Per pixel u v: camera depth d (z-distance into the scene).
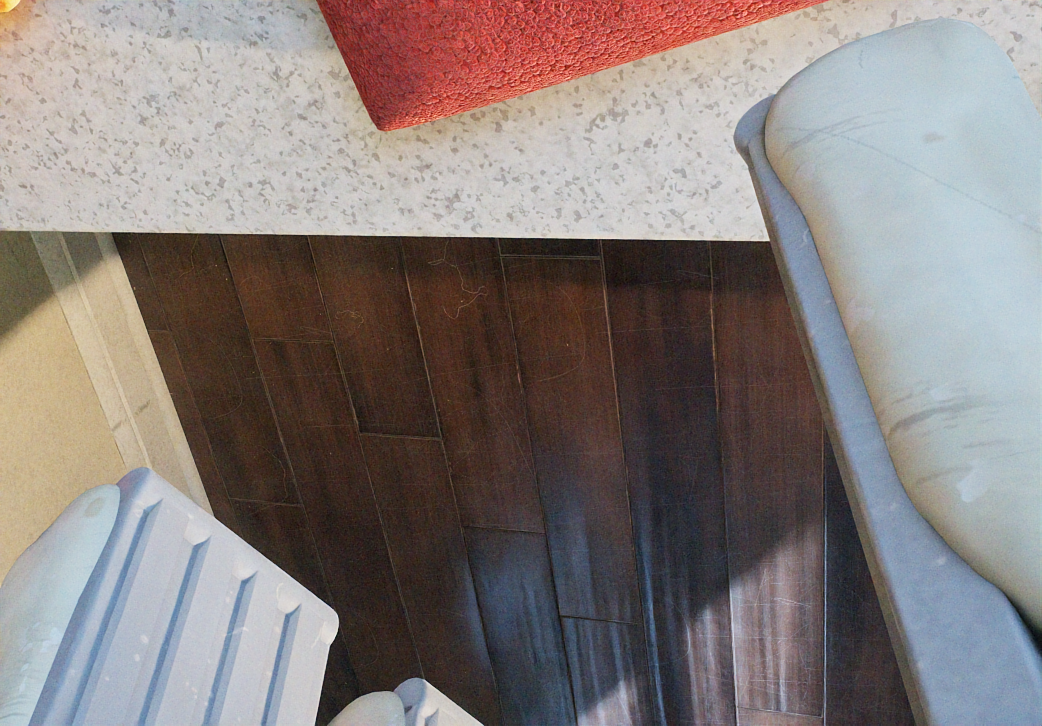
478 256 1.450
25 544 1.501
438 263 1.473
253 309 1.601
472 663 1.889
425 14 0.281
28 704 0.068
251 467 1.778
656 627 1.725
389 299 1.526
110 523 0.078
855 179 0.052
